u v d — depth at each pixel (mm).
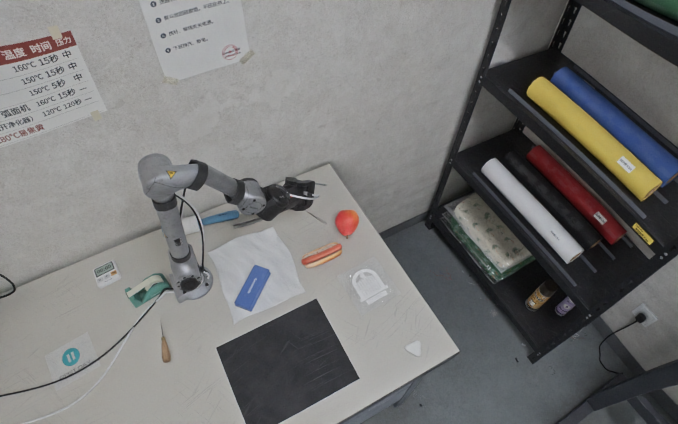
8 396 1000
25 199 998
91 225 1178
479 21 1336
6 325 1102
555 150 1318
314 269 1234
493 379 1839
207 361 1075
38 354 1061
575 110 1270
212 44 956
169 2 834
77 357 1063
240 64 1033
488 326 1979
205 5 877
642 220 1133
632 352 1813
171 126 1069
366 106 1379
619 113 1261
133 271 1214
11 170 922
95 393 1014
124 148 1047
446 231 2137
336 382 1054
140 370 1055
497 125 1919
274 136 1275
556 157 1828
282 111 1215
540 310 1903
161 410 1002
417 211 2195
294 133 1307
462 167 1807
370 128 1476
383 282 1216
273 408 1015
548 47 1638
